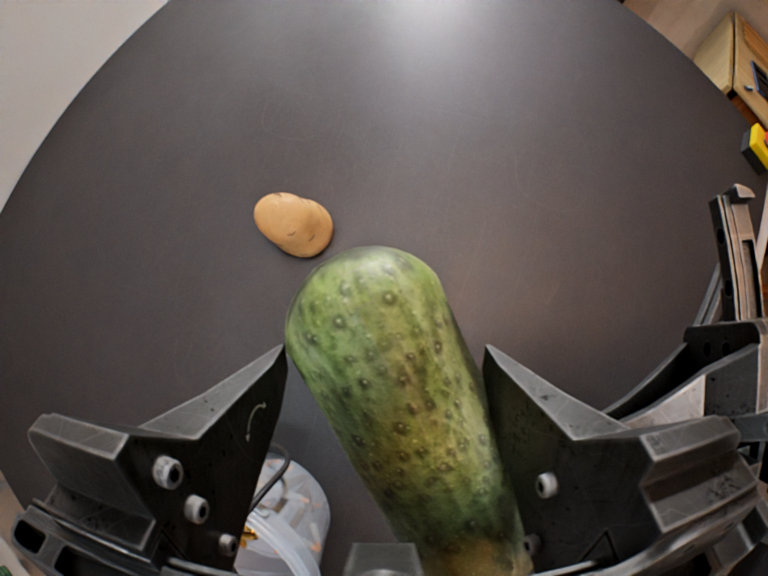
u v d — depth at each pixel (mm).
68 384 449
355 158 472
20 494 421
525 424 89
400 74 489
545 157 460
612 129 462
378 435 103
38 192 509
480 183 458
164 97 512
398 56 495
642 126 461
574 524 62
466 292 440
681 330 414
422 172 464
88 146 512
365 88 488
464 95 479
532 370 421
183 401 437
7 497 607
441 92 481
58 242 487
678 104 466
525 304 434
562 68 482
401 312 104
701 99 466
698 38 848
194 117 499
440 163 465
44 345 461
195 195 478
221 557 73
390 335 102
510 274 440
